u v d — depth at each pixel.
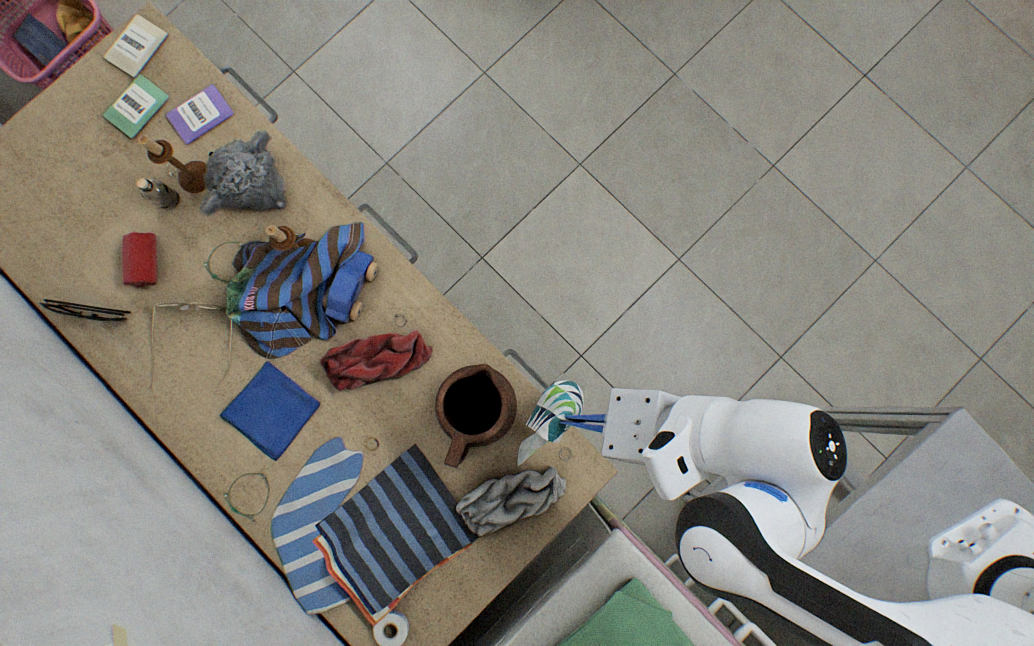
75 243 1.337
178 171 1.355
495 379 1.131
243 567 1.203
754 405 0.816
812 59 2.292
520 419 1.301
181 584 1.018
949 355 2.180
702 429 0.839
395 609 1.261
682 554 0.769
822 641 0.693
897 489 1.274
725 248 2.218
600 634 1.191
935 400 2.164
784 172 2.247
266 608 1.156
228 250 1.337
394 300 1.327
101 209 1.345
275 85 2.275
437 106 2.269
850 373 2.173
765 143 2.258
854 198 2.238
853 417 1.652
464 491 1.286
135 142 1.361
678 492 0.851
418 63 2.286
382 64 2.285
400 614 1.250
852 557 1.260
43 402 1.108
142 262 1.282
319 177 1.354
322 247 1.301
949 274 2.210
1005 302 2.200
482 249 2.214
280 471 1.289
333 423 1.299
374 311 1.324
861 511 1.270
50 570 0.828
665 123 2.265
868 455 2.144
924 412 1.396
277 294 1.257
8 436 0.967
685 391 2.165
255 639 1.059
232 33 2.296
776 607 0.716
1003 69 2.290
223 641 0.990
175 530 1.121
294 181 1.353
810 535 0.796
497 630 1.371
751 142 2.259
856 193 2.240
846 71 2.288
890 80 2.285
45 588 0.799
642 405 0.926
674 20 2.306
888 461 1.325
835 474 0.766
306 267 1.283
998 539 1.196
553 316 2.190
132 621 0.872
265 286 1.267
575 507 1.283
